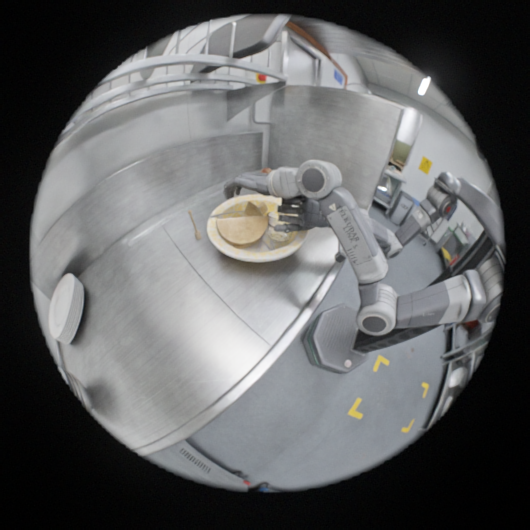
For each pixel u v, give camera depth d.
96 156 0.207
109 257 0.376
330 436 0.474
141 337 0.241
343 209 0.206
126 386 0.146
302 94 0.468
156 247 0.426
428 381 0.536
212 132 0.540
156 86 0.203
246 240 0.373
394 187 2.303
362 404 0.629
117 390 0.125
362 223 0.203
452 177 0.180
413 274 1.515
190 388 0.194
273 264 0.413
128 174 0.351
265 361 0.236
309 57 0.427
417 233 0.379
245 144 0.703
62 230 0.175
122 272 0.346
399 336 0.445
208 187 0.706
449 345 0.704
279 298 0.348
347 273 1.497
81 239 0.272
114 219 0.385
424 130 1.057
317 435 0.500
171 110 0.330
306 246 0.465
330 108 0.451
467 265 0.179
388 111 0.290
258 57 0.323
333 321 0.921
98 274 0.321
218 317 0.307
